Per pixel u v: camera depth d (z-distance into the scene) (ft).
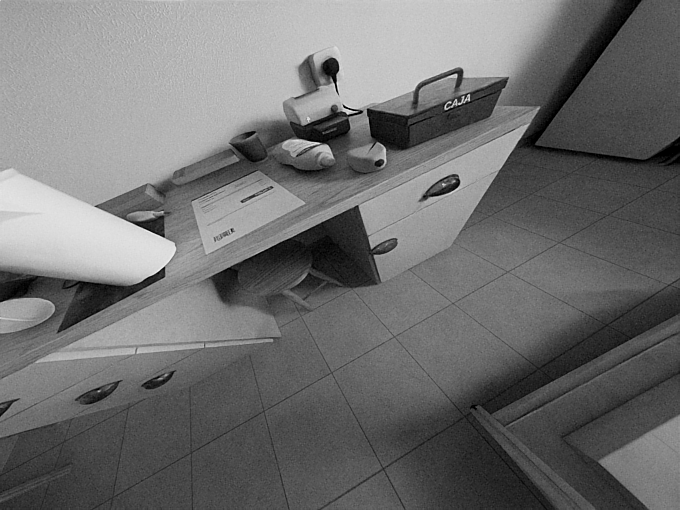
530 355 2.111
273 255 2.373
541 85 3.274
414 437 1.929
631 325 2.063
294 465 2.016
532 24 2.327
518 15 2.166
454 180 1.285
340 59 1.673
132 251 0.902
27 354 0.872
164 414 2.677
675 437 1.171
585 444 1.317
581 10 2.476
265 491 1.946
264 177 1.508
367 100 2.160
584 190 3.339
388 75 2.051
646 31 2.538
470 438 1.832
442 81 1.280
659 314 2.064
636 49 2.673
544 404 1.598
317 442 2.087
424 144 1.200
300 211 1.057
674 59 2.526
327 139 1.666
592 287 2.378
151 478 2.248
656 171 3.223
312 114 1.486
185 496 2.073
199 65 1.412
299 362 2.674
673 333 1.677
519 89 3.111
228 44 1.395
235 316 2.421
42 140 1.361
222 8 1.265
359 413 2.157
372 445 1.967
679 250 2.401
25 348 0.887
